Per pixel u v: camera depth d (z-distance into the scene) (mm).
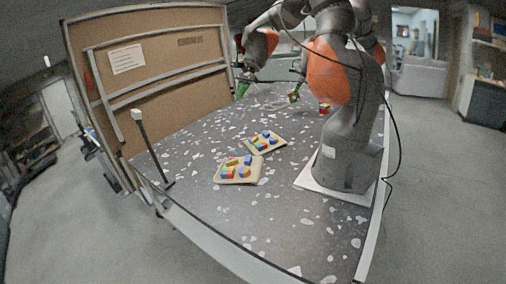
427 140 1898
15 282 619
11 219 1419
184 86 1529
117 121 1105
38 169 2715
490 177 1078
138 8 939
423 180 1382
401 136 2083
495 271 452
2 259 724
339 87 450
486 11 1122
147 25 1076
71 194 1959
